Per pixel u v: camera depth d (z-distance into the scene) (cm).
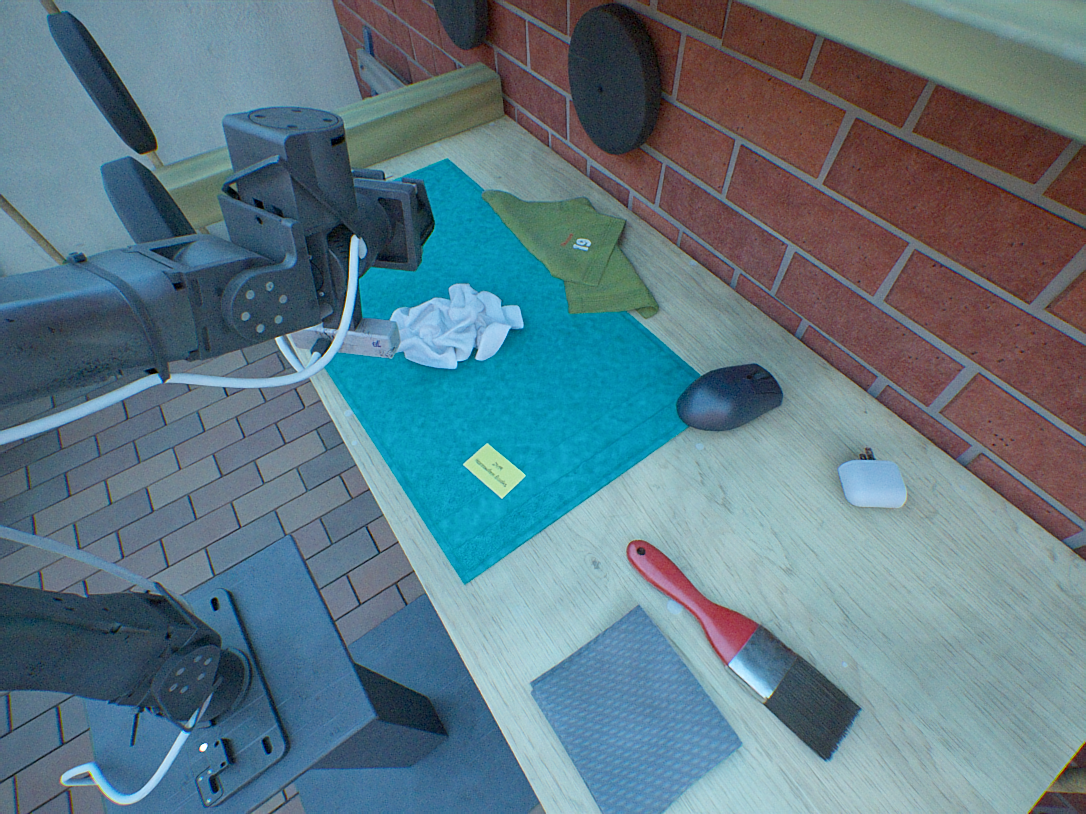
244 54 147.2
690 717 41.4
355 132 84.3
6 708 124.6
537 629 47.1
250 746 47.0
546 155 89.6
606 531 52.0
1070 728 41.7
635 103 63.0
